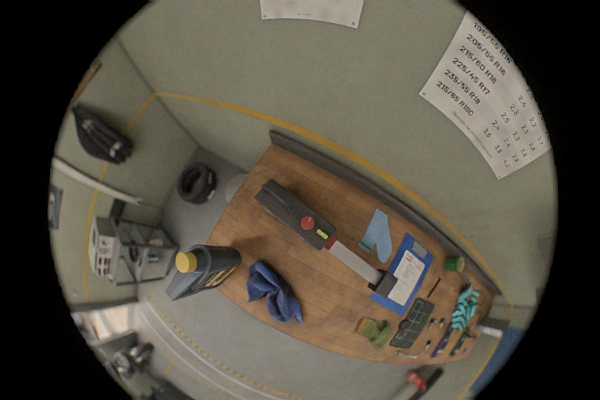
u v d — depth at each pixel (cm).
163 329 102.6
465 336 32.7
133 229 87.4
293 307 44.9
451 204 33.6
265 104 43.9
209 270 29.5
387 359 39.6
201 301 121.8
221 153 138.1
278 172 60.3
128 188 83.5
